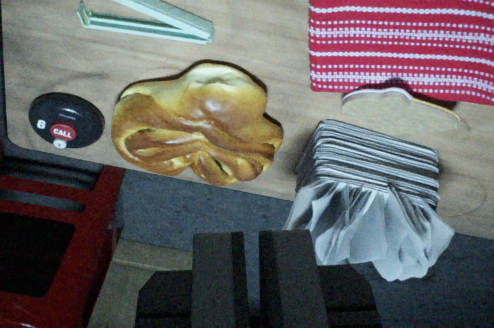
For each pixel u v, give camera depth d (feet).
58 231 8.717
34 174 7.970
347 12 2.392
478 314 9.029
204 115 2.647
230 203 7.948
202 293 0.369
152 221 8.349
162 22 2.556
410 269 2.831
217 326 0.348
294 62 2.627
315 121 2.830
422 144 2.852
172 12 2.484
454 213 3.137
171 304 0.386
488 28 2.361
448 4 2.332
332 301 0.385
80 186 8.030
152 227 8.434
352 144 2.775
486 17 2.331
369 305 0.382
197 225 8.306
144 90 2.734
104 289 8.424
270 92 2.746
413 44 2.457
